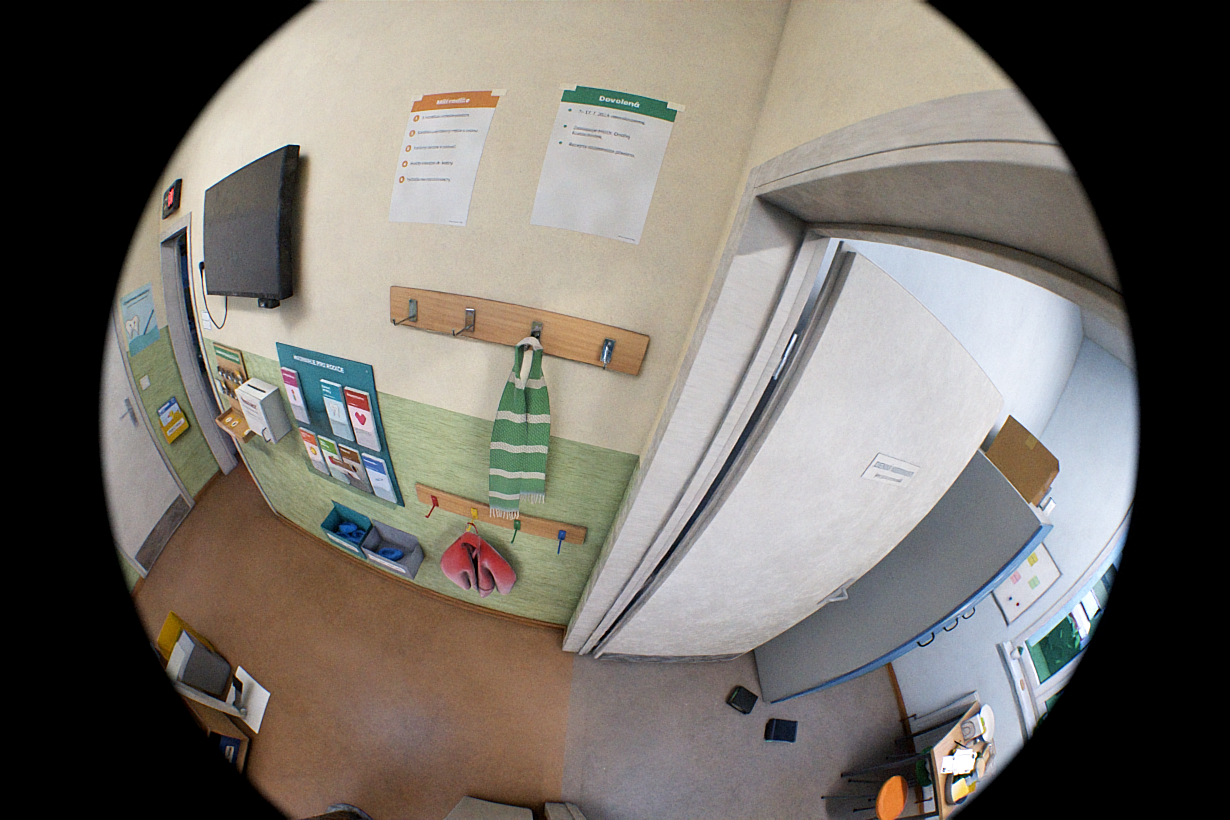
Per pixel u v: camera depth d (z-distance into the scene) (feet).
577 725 3.378
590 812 1.998
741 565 2.513
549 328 1.910
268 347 1.917
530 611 4.566
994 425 2.238
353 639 3.150
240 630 1.693
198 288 1.220
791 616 3.488
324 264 1.566
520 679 3.849
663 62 0.962
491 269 1.735
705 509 2.199
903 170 0.319
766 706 3.964
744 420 1.741
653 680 4.358
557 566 3.575
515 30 0.764
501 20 0.688
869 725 3.120
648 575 2.730
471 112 1.119
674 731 3.503
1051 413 1.982
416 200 1.422
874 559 2.706
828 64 0.440
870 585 3.199
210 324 1.575
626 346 1.970
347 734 1.704
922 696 2.909
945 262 1.388
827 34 0.353
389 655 3.275
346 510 3.354
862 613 3.111
